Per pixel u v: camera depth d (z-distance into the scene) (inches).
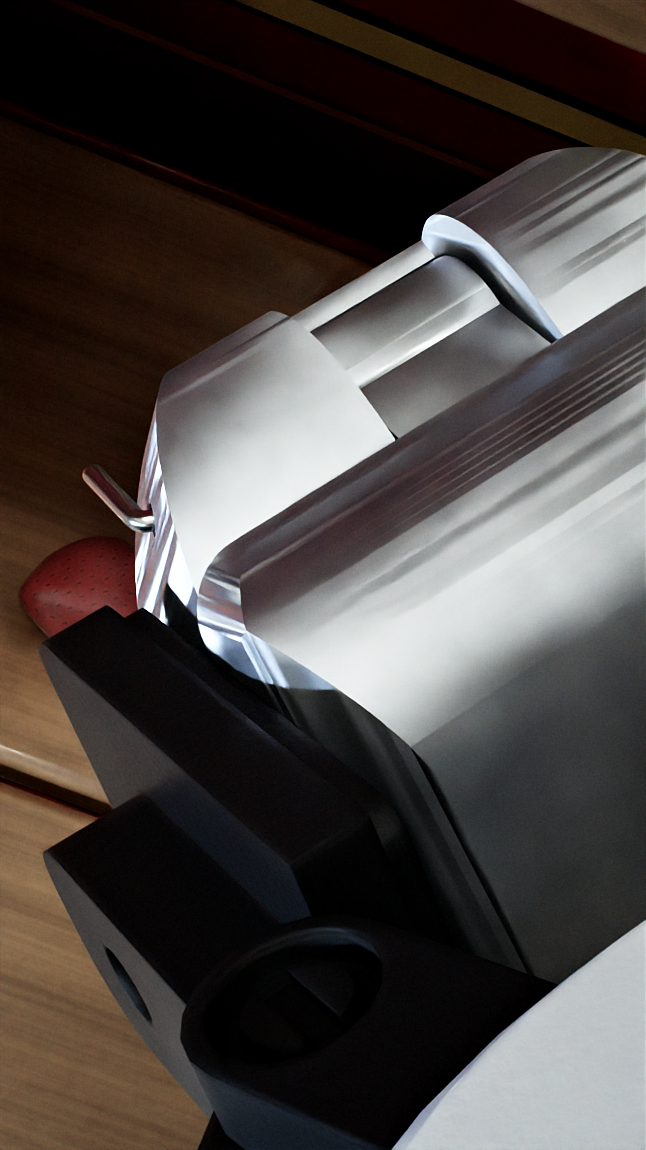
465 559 5.51
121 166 18.57
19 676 16.92
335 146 20.67
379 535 5.54
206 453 5.87
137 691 5.63
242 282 18.43
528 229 6.19
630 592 5.57
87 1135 15.91
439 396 6.05
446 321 6.22
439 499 5.59
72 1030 16.13
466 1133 3.27
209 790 5.14
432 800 5.44
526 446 5.65
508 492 5.58
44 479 17.49
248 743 5.25
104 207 18.39
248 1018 4.61
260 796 5.05
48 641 6.02
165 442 5.89
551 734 5.51
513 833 5.50
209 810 5.23
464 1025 4.33
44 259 18.12
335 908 4.87
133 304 18.16
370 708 5.38
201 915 5.31
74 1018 16.16
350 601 5.45
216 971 4.74
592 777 5.56
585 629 5.54
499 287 6.26
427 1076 4.25
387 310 6.24
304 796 4.99
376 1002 4.48
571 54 18.53
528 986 4.37
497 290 6.28
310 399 5.94
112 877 5.57
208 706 5.45
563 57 18.60
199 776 5.20
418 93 19.60
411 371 6.14
